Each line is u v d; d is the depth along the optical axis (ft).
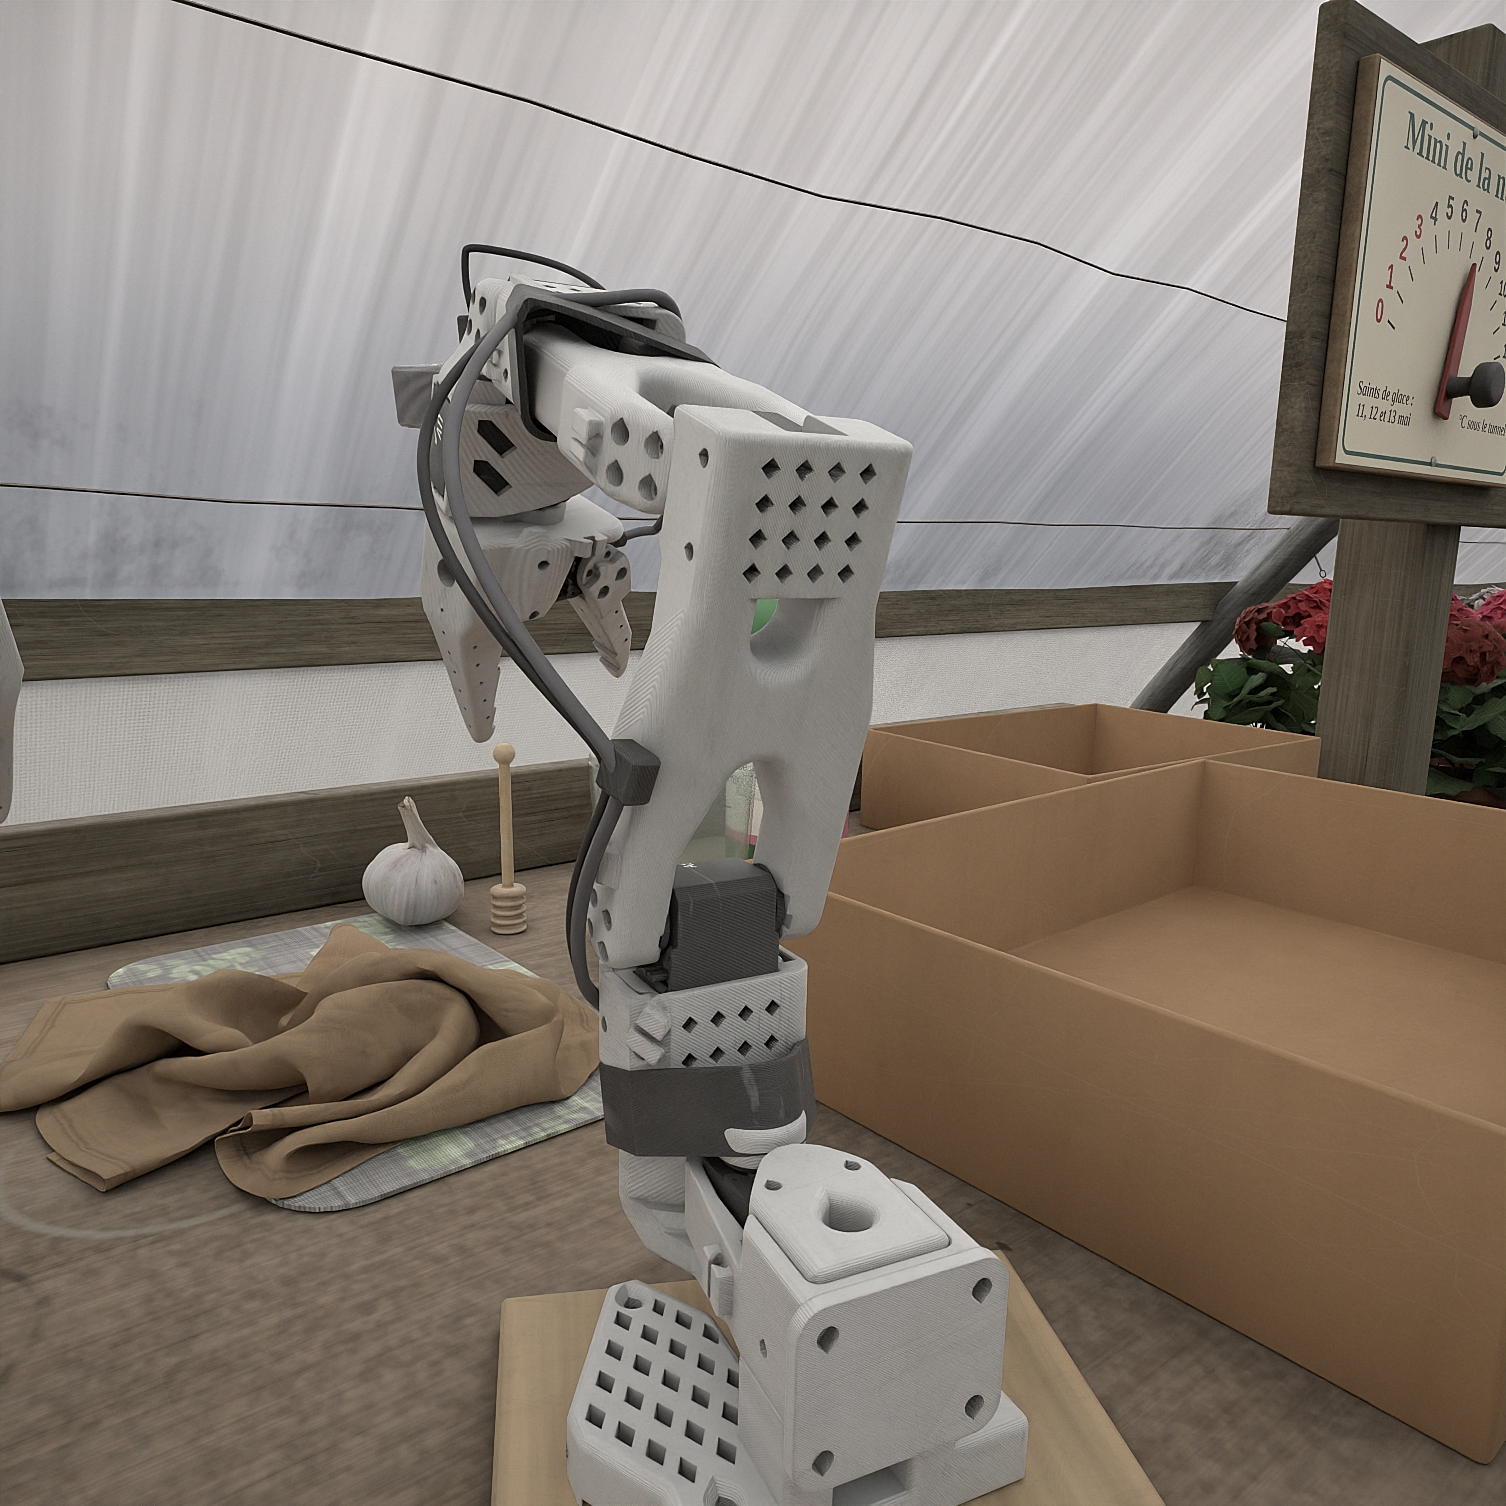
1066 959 2.049
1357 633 3.108
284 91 2.130
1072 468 4.549
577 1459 0.848
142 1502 0.886
